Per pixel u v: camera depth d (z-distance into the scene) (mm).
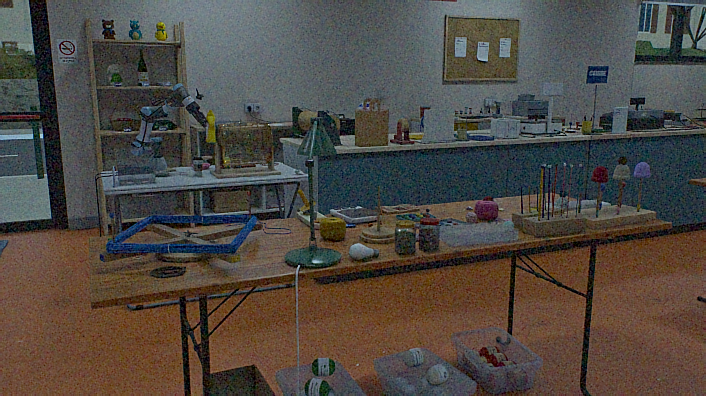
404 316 3426
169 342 3094
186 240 2007
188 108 3540
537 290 3846
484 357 2767
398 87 6413
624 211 2510
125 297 1639
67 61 5113
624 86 7697
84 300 3675
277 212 5775
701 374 2776
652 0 7566
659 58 7983
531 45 7005
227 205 5582
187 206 5700
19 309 3538
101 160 5025
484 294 3773
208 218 2212
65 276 4114
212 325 3303
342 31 6049
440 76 6594
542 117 4775
